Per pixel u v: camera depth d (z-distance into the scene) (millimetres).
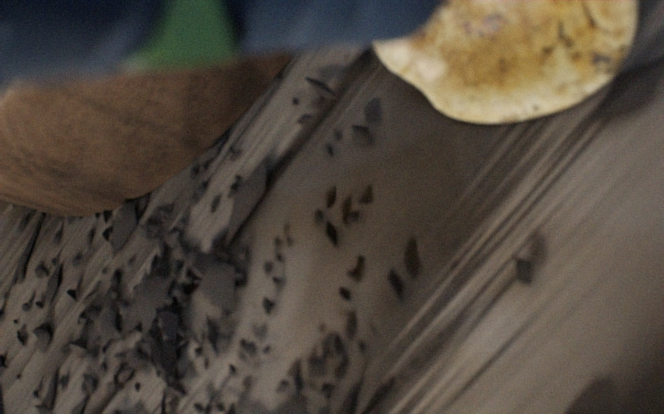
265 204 186
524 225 131
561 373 117
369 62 171
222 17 51
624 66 126
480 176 141
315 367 152
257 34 54
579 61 125
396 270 149
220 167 205
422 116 157
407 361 140
